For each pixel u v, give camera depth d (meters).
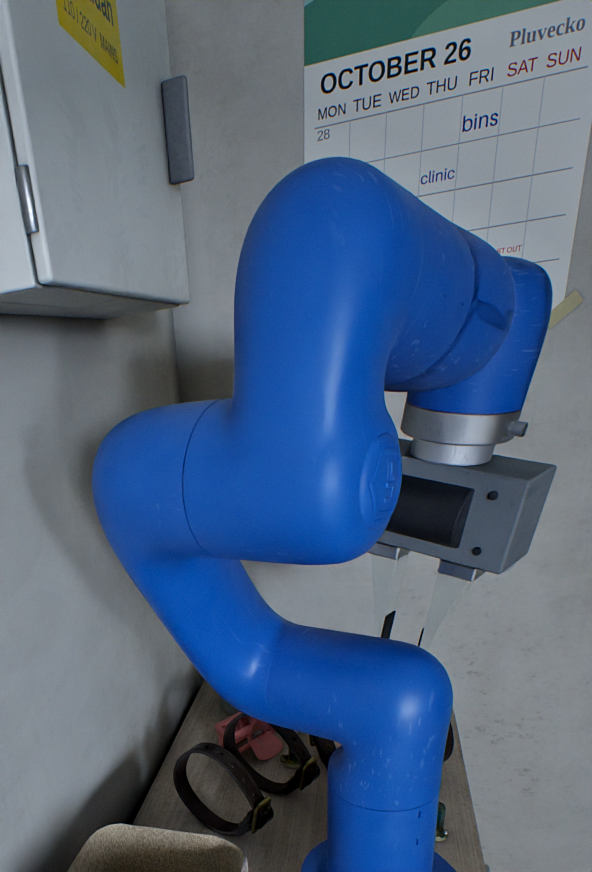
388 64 0.728
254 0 0.737
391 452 0.289
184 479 0.320
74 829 0.649
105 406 0.692
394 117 0.747
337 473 0.277
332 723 0.457
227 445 0.302
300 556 0.310
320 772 0.816
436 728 0.434
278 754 0.865
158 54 0.543
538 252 0.763
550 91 0.700
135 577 0.410
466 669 1.018
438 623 0.543
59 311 0.536
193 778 0.842
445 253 0.294
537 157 0.726
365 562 0.989
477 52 0.702
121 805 0.773
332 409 0.272
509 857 1.150
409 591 0.989
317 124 0.770
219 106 0.790
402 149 0.757
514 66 0.699
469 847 0.666
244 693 0.495
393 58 0.724
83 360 0.637
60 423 0.594
